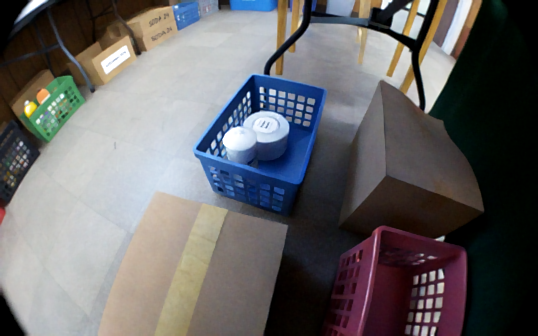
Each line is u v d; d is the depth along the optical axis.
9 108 0.674
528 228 0.166
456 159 0.353
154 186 0.615
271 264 0.293
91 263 0.453
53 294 0.365
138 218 0.550
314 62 1.098
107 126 0.787
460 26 1.310
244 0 1.772
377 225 0.458
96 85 1.032
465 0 1.047
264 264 0.292
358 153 0.576
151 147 0.710
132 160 0.674
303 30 0.519
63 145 0.727
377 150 0.395
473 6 1.026
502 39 0.224
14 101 0.624
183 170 0.653
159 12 1.191
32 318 0.278
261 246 0.308
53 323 0.306
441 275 0.445
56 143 0.737
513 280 0.169
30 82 0.735
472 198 0.287
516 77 0.224
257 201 0.545
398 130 0.381
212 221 0.328
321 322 0.408
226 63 1.073
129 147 0.711
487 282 0.242
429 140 0.381
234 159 0.497
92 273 0.437
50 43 0.840
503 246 0.222
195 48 1.227
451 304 0.256
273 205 0.530
